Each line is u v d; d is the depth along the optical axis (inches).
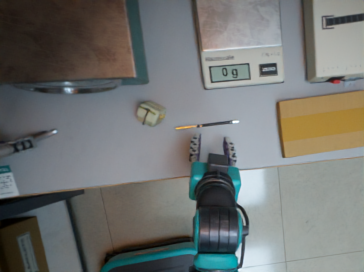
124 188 59.21
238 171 22.88
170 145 29.48
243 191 62.01
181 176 30.26
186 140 29.55
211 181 20.98
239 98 29.29
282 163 31.10
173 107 28.79
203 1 25.60
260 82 27.99
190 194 22.26
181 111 28.94
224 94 29.06
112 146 28.90
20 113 27.43
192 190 21.99
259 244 64.81
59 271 52.61
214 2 25.71
